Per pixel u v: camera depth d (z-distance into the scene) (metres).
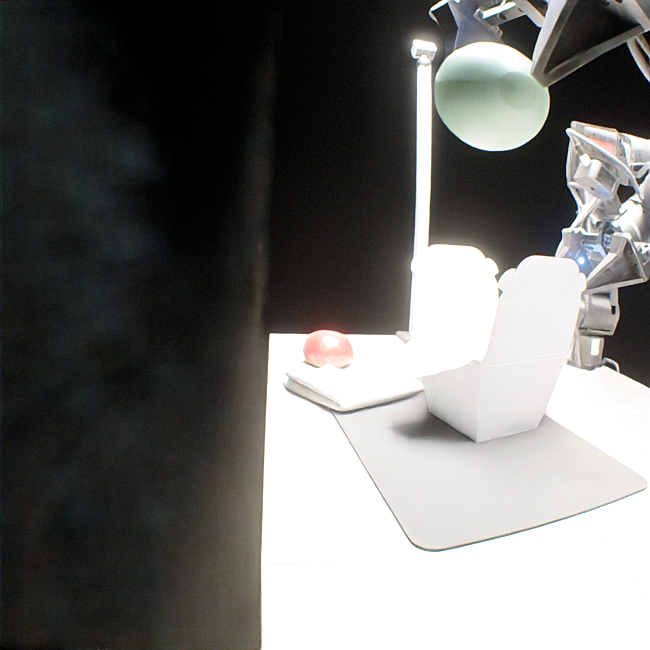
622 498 0.332
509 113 0.180
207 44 0.302
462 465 0.415
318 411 0.551
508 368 0.439
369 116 2.887
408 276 3.127
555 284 0.423
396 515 0.336
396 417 0.531
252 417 1.105
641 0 0.141
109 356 0.164
